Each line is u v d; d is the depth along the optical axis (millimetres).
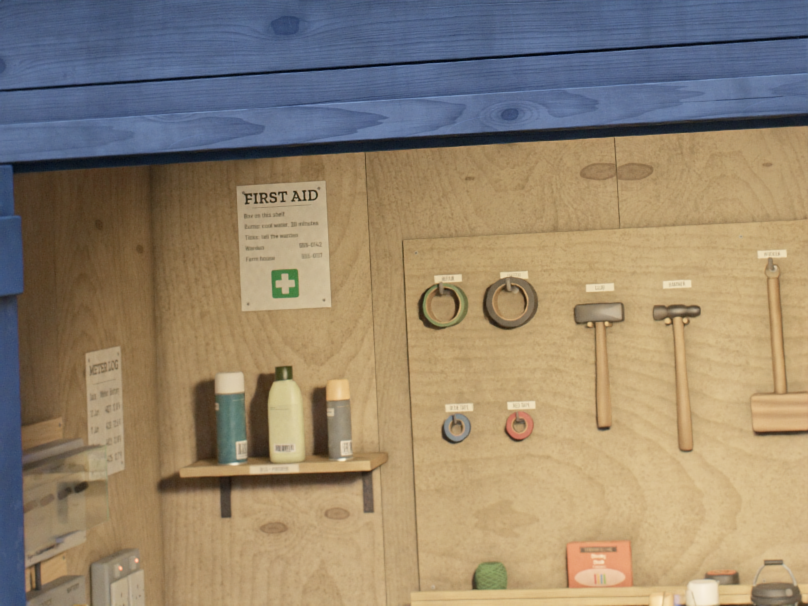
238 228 5293
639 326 5088
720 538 5022
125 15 3085
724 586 4921
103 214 5029
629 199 5126
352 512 5197
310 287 5250
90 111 3085
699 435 5046
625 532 5063
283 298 5261
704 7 2935
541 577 5091
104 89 3084
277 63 3037
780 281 5036
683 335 5037
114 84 3125
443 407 5159
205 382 5284
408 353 5184
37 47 3105
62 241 4784
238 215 5295
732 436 5033
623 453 5075
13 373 3030
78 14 3098
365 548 5185
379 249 5227
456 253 5178
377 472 5192
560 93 2944
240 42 3050
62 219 4792
